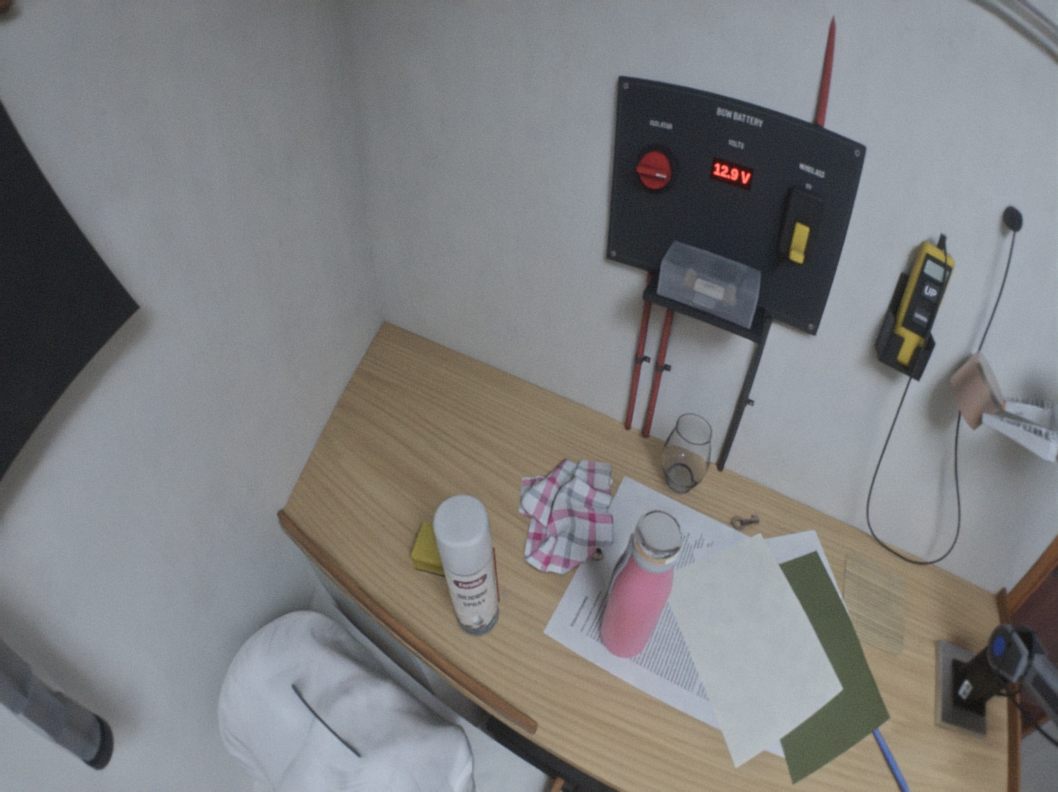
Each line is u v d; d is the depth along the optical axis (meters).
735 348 0.647
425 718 0.543
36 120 0.157
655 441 0.817
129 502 0.350
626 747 0.456
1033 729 0.454
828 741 0.414
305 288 0.734
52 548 0.229
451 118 0.702
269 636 0.466
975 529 0.486
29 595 0.189
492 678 0.522
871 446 0.573
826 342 0.550
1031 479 0.375
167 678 0.378
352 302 0.932
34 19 0.107
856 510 0.640
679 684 0.507
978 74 0.235
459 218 0.814
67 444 0.259
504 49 0.584
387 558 0.643
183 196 0.400
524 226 0.748
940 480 0.508
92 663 0.259
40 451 0.222
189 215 0.418
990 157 0.273
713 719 0.468
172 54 0.312
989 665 0.327
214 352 0.505
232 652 0.527
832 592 0.569
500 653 0.547
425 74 0.675
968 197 0.320
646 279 0.676
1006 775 0.252
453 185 0.779
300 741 0.395
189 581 0.449
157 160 0.341
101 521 0.304
